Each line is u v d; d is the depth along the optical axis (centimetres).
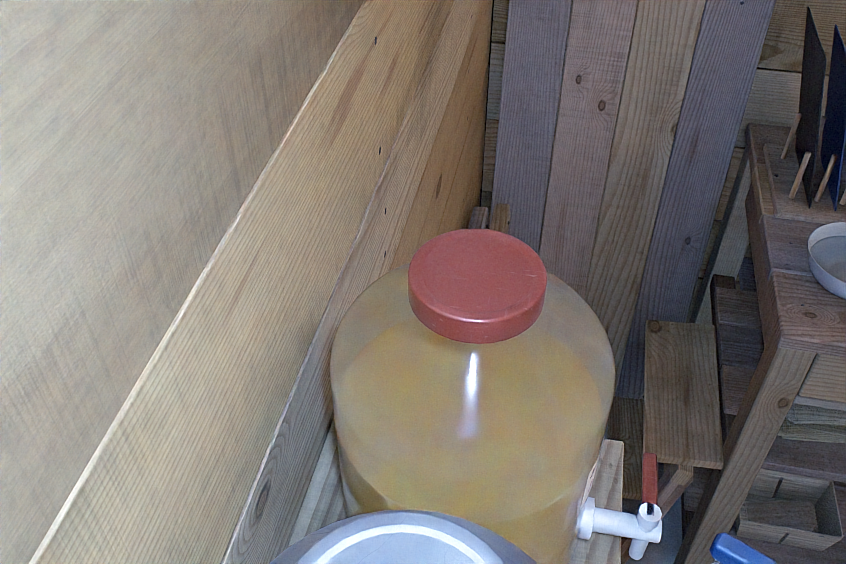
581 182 183.5
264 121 50.9
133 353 38.4
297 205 59.7
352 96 70.6
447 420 48.9
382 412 50.2
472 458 48.6
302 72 56.7
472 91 155.5
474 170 178.6
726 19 157.0
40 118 29.2
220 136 44.7
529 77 171.7
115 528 39.0
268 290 56.0
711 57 161.7
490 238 53.3
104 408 36.5
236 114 46.4
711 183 177.4
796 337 128.4
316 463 75.5
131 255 36.9
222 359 49.5
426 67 103.9
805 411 152.4
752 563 74.9
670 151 175.0
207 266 45.8
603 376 52.6
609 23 161.8
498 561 38.3
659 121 171.6
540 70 170.3
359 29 69.8
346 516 69.3
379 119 82.0
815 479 183.6
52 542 33.8
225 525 54.1
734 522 184.7
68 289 32.4
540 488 51.2
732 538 76.7
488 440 48.6
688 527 186.2
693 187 178.8
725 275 195.3
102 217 34.1
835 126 146.2
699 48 161.2
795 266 140.5
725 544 76.2
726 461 156.3
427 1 98.5
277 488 64.2
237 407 53.2
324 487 72.6
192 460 47.1
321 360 72.1
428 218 122.9
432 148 117.5
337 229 71.9
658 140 174.1
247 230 50.6
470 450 48.5
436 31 107.6
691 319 212.6
